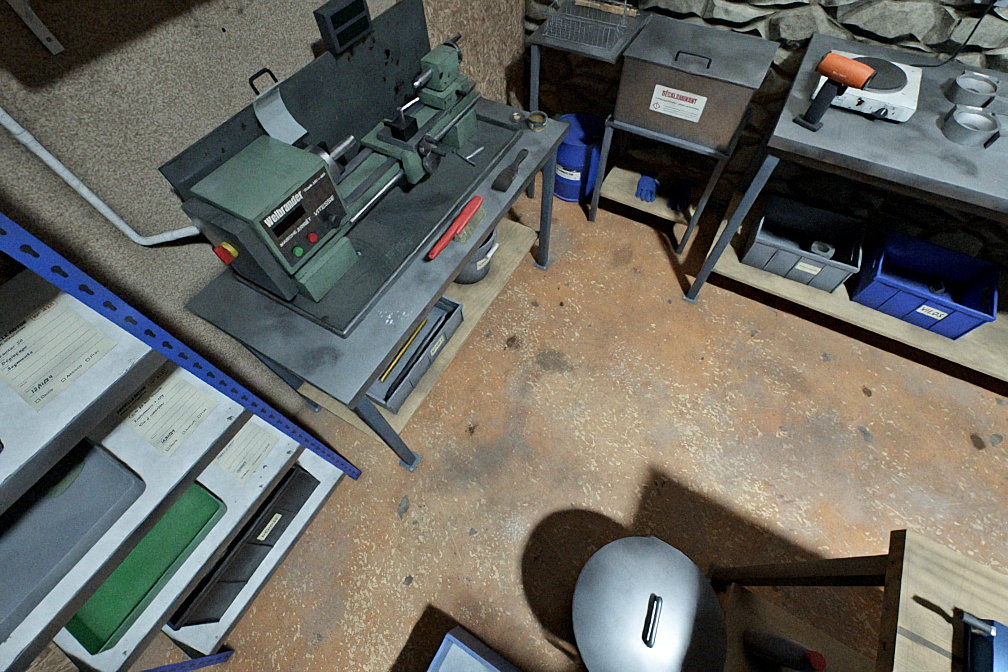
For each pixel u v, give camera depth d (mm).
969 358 1677
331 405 1654
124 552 887
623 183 2245
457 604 1478
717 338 1982
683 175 2263
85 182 902
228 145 986
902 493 1618
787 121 1354
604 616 1072
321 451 1386
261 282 1059
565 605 1467
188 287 1193
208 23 975
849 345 1944
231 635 1451
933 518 1572
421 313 1174
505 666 1272
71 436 701
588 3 1862
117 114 901
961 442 1709
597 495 1646
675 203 2149
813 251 1860
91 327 782
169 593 1085
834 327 1994
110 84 871
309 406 1863
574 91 2295
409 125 1177
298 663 1406
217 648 1341
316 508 1522
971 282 1788
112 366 741
